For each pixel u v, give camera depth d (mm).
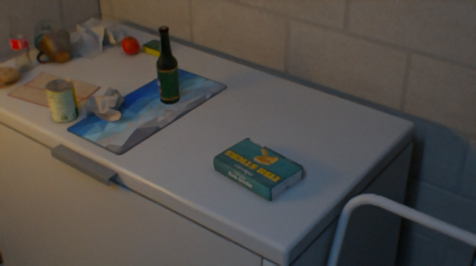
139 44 2183
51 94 1793
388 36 1857
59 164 1851
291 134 1778
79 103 1934
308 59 2069
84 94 1973
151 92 1976
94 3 2566
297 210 1512
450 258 2077
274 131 1792
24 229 2201
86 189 1820
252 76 2057
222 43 2269
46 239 2129
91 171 1684
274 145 1735
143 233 1738
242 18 2163
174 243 1666
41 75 2076
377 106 1989
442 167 1943
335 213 1554
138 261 1822
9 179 2098
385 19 1839
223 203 1537
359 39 1921
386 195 1816
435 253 2104
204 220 1534
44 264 2229
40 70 2113
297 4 2000
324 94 1956
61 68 2122
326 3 1934
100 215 1837
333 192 1565
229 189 1581
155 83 2023
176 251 1678
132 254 1825
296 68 2116
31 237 2195
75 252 2040
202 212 1526
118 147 1733
